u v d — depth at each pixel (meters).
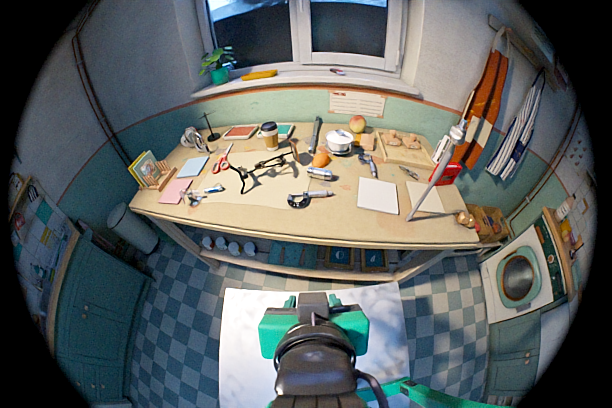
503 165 0.577
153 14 0.264
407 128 0.723
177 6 0.289
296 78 0.611
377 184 0.491
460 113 0.558
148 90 0.643
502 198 0.859
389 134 0.656
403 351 0.329
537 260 0.339
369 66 0.638
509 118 0.417
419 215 0.421
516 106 0.338
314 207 0.461
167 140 0.973
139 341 0.702
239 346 0.374
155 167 0.580
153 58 0.485
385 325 0.394
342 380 0.062
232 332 0.402
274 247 1.006
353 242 0.410
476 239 0.345
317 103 0.720
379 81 0.561
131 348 0.612
